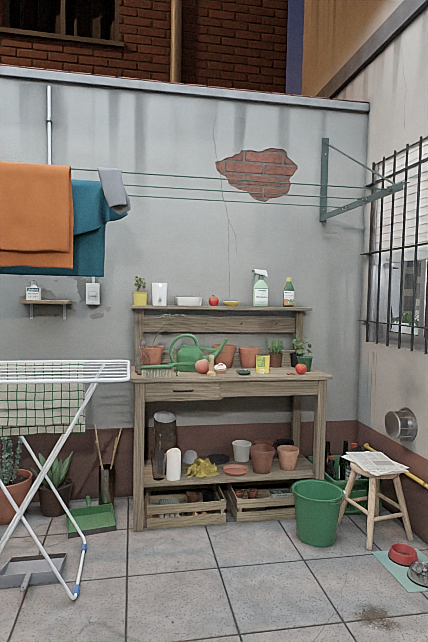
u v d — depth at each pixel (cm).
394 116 261.6
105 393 271.1
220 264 279.2
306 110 283.5
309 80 387.8
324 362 294.9
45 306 262.3
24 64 404.1
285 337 289.3
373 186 277.7
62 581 179.1
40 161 257.6
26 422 209.6
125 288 269.8
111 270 267.8
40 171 179.4
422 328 243.4
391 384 261.8
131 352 272.5
